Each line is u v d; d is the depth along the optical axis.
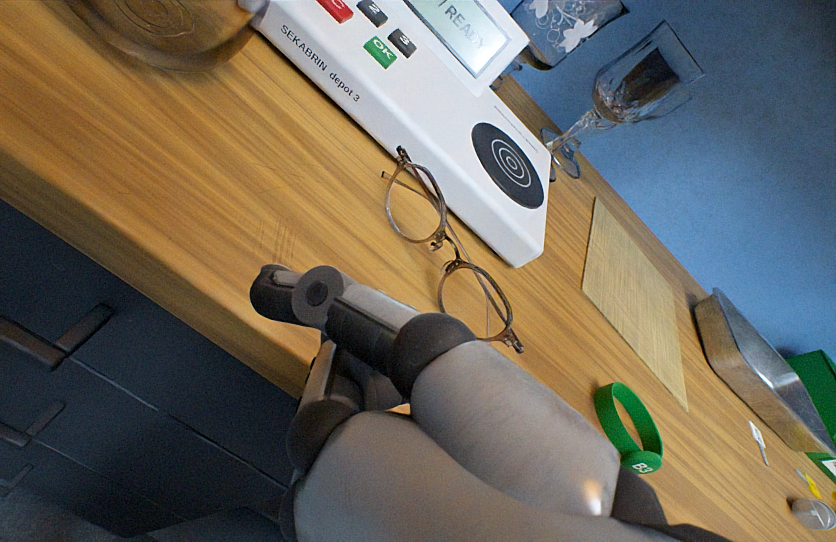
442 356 0.076
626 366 0.395
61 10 0.196
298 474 0.091
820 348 0.741
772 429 0.580
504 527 0.056
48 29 0.188
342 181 0.264
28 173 0.161
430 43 0.360
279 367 0.200
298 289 0.100
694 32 0.517
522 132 0.410
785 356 0.771
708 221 0.655
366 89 0.275
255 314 0.186
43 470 0.560
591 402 0.327
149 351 0.255
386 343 0.084
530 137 0.418
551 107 0.615
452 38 0.359
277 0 0.256
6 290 0.256
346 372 0.095
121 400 0.321
